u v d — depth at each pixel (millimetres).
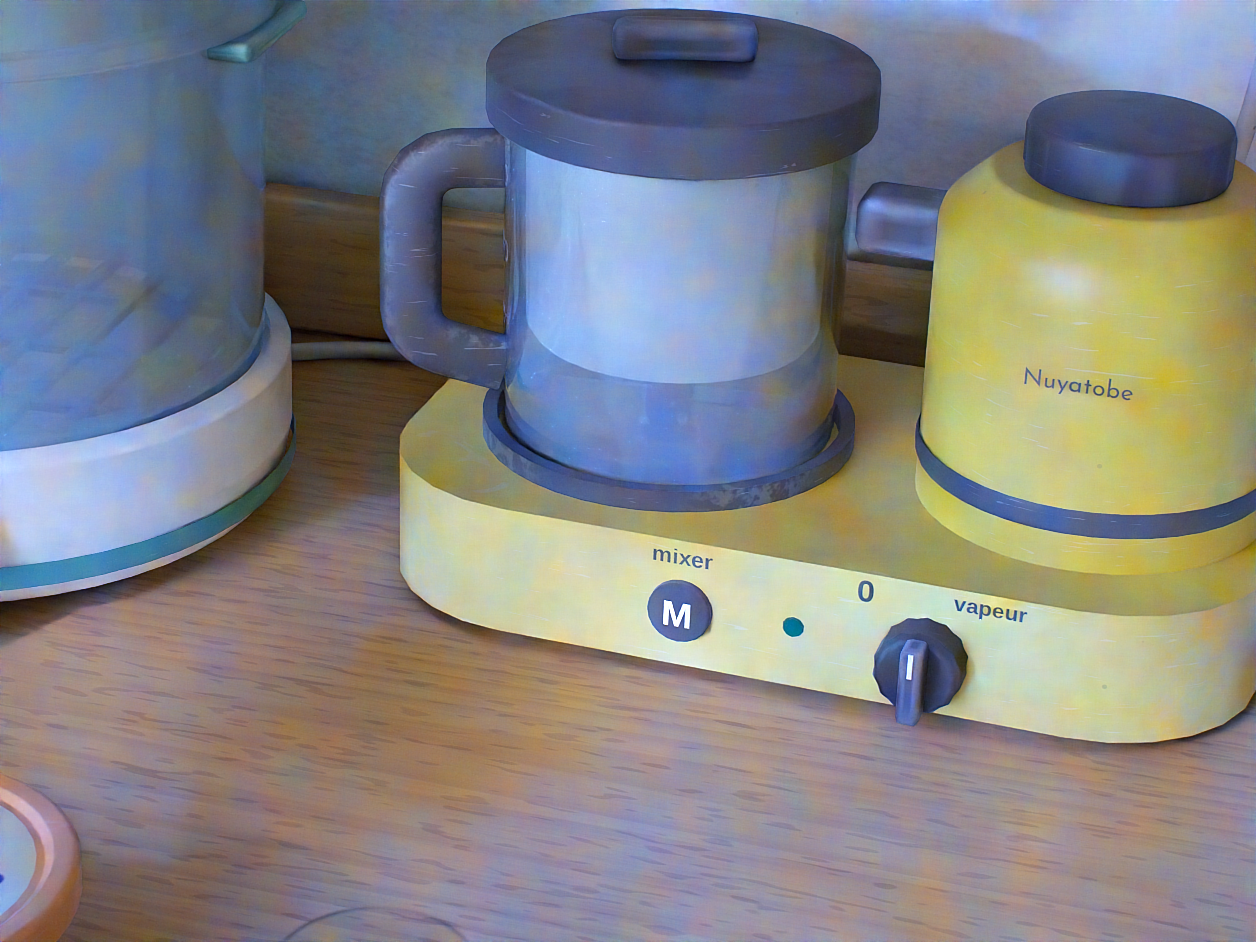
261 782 793
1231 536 839
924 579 822
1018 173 830
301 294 1091
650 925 736
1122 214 801
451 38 1066
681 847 771
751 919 740
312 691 841
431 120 1082
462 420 912
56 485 851
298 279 1089
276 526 942
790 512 859
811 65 854
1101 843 781
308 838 768
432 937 727
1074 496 820
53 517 855
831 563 829
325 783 794
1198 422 812
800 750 821
